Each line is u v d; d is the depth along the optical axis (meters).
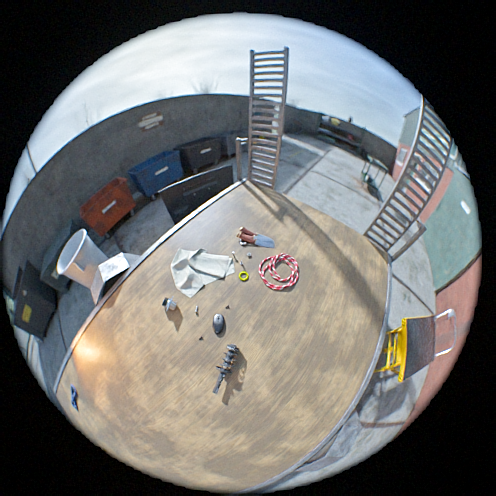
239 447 0.243
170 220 1.887
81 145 0.904
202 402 0.423
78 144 0.831
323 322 0.641
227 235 0.998
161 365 0.521
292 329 0.637
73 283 1.256
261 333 0.636
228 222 1.073
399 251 0.733
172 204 1.492
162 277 0.818
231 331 0.646
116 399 0.313
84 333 0.522
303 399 0.412
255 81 0.575
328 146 5.260
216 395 0.452
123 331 0.600
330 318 0.649
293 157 3.401
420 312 0.841
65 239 0.962
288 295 0.744
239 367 0.541
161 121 1.970
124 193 1.638
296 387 0.459
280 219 1.085
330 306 0.688
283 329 0.641
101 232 1.543
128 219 1.997
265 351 0.583
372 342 0.516
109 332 0.578
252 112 0.845
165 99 1.599
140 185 1.860
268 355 0.571
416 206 0.468
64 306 1.000
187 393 0.447
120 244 1.673
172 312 0.695
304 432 0.273
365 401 0.492
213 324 0.645
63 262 0.733
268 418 0.366
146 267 0.859
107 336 0.559
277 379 0.496
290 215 1.113
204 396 0.445
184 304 0.724
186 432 0.289
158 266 0.864
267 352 0.580
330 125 4.969
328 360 0.518
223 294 0.759
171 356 0.557
